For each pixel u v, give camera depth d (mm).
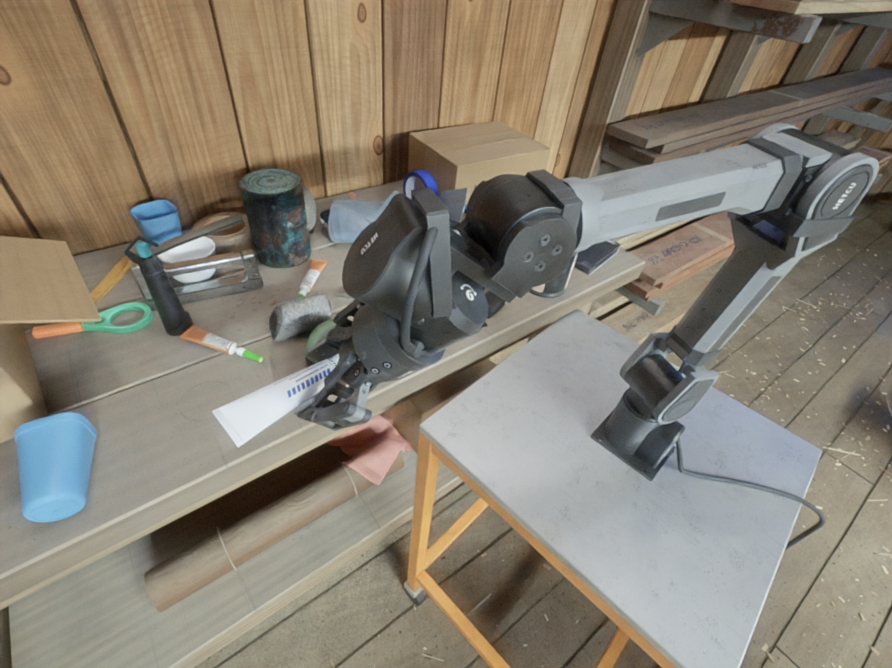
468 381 1204
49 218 771
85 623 908
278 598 977
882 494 1540
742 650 475
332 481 1081
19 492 488
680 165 345
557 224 289
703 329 500
